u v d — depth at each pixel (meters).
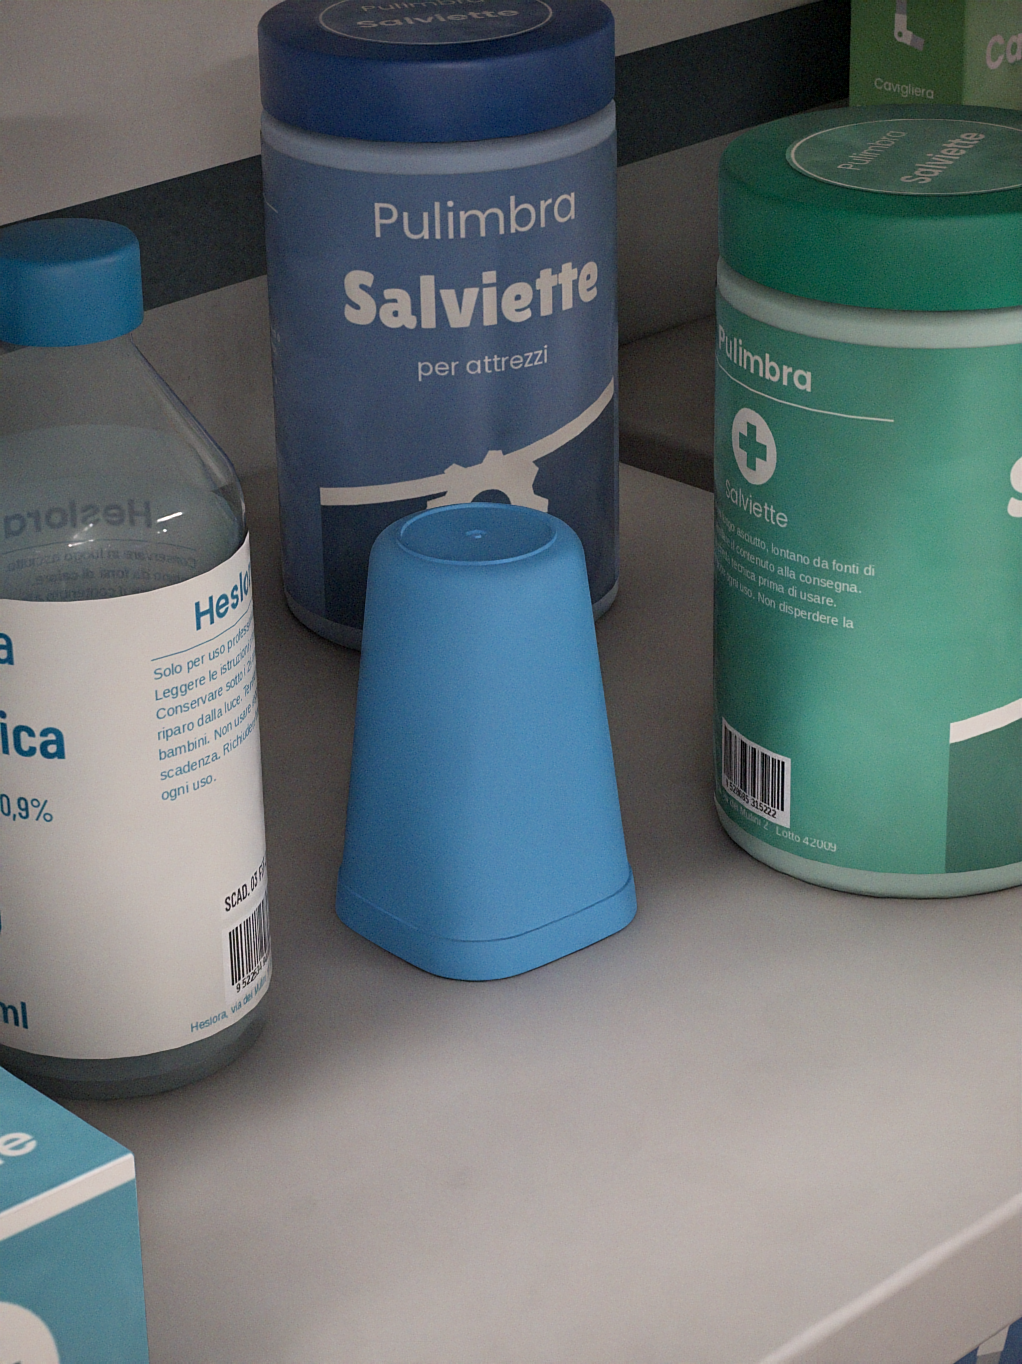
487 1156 0.754
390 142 0.933
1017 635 0.829
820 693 0.839
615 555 1.018
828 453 0.813
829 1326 0.696
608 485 1.002
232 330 1.127
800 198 0.798
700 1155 0.753
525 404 0.964
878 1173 0.745
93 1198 0.621
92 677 0.731
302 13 0.970
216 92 1.094
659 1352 0.687
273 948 0.841
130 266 0.725
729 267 0.831
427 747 0.811
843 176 0.812
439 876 0.819
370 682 0.821
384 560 0.809
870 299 0.794
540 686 0.808
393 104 0.925
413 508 0.972
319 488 0.985
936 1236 0.723
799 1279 0.709
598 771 0.829
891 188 0.803
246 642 0.758
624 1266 0.715
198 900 0.762
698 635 1.007
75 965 0.759
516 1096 0.777
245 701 0.762
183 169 1.093
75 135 1.059
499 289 0.948
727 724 0.871
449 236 0.938
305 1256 0.721
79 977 0.760
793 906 0.856
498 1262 0.717
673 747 0.939
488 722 0.805
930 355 0.795
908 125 0.851
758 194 0.805
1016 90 1.123
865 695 0.834
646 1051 0.793
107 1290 0.630
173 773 0.747
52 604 0.724
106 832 0.746
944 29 1.096
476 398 0.959
